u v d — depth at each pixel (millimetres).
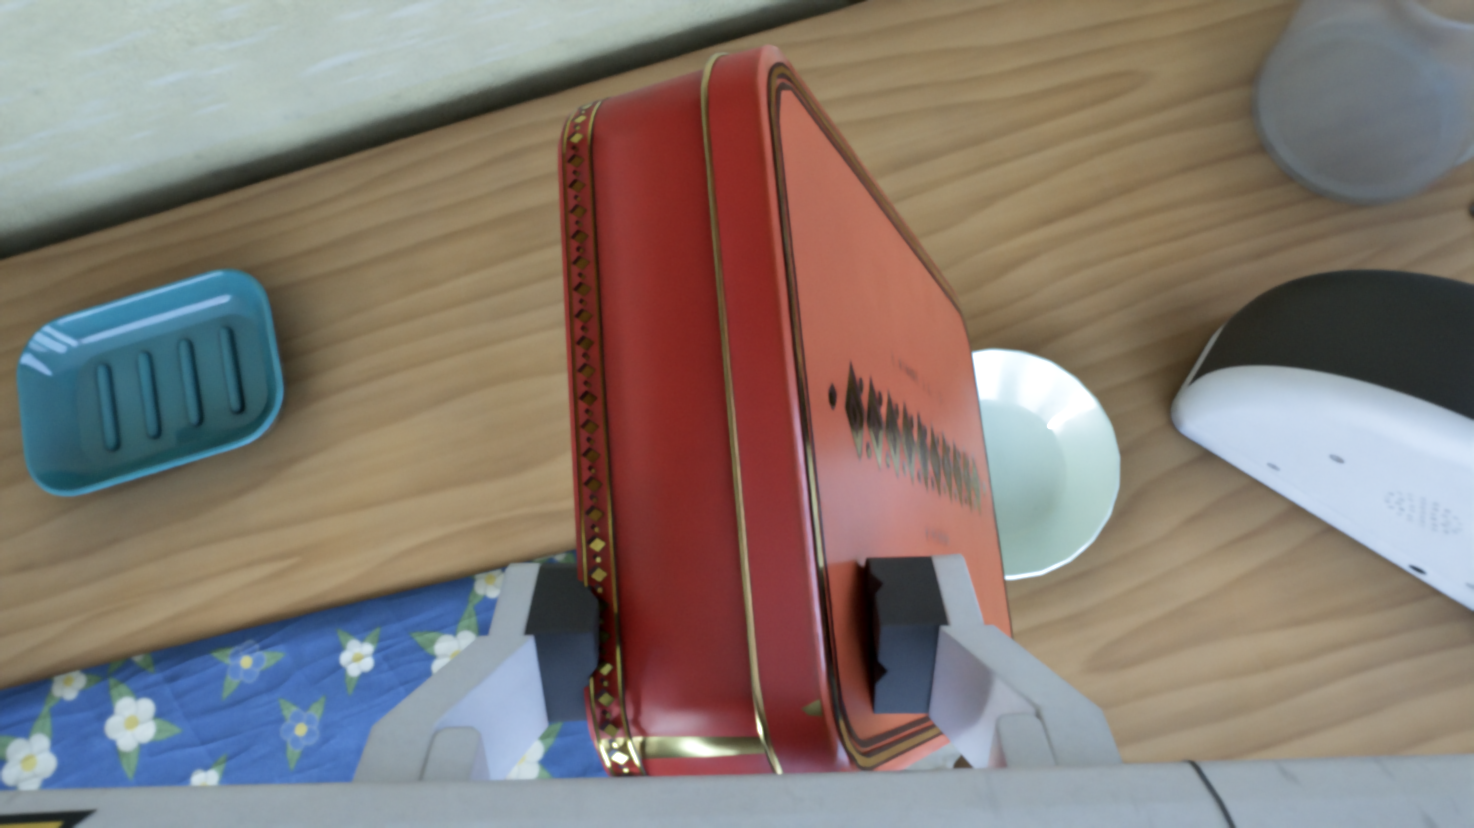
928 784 110
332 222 516
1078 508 444
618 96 170
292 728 452
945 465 236
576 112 172
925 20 523
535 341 493
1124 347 474
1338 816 106
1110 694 437
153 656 463
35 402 482
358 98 519
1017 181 498
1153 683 437
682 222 156
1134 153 497
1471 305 355
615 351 156
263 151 538
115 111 477
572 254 163
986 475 290
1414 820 105
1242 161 493
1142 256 484
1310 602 441
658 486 149
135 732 455
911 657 146
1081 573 450
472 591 461
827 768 137
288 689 456
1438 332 354
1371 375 358
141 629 471
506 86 546
